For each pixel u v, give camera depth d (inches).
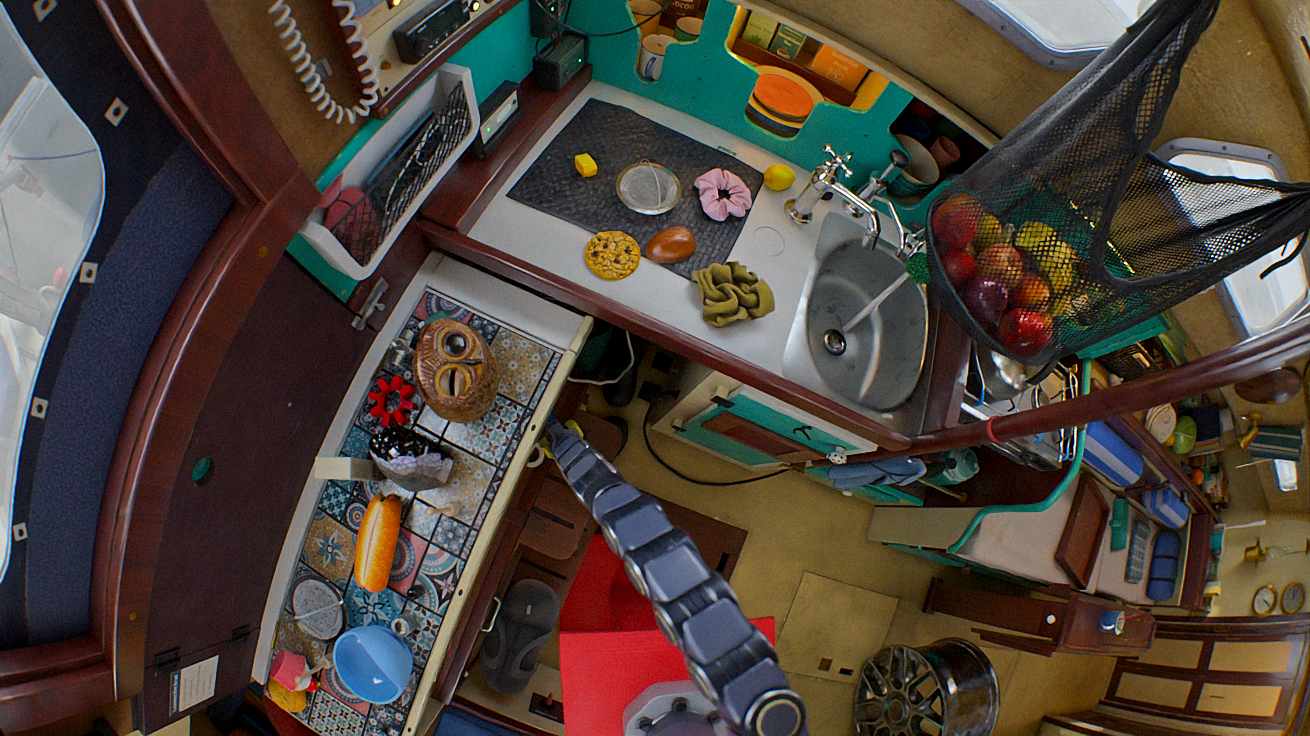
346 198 15.93
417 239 23.88
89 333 5.81
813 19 21.50
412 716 17.66
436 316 24.21
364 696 16.30
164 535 9.36
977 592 50.82
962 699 37.93
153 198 7.23
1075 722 49.66
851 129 27.05
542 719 34.20
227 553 13.79
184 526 10.66
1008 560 41.23
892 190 32.15
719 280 27.46
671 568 13.65
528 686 40.13
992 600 47.32
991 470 42.40
